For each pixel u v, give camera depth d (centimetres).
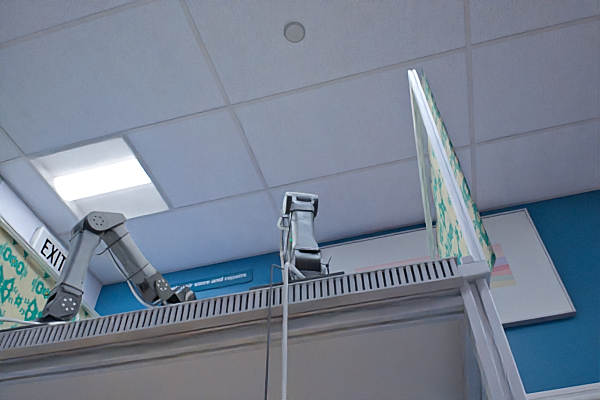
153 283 137.9
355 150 272.3
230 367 103.1
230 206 300.4
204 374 104.9
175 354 91.0
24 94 242.6
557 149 275.7
